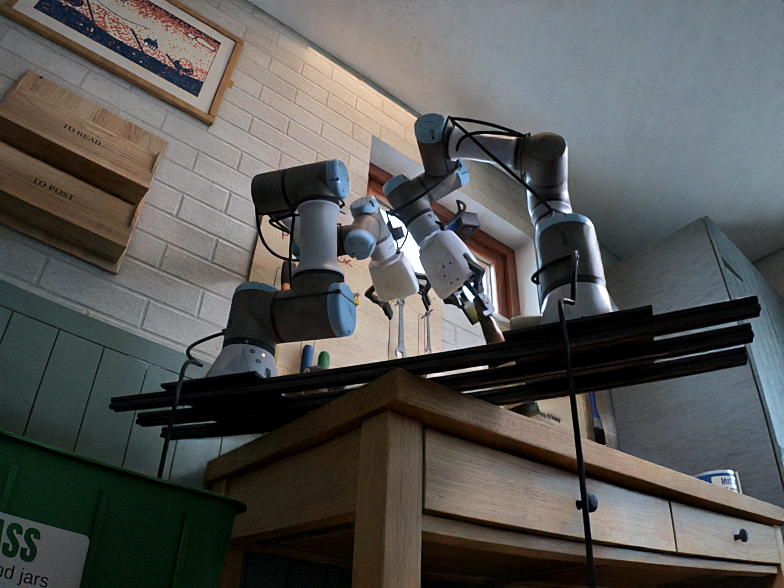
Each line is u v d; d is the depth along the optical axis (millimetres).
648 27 1902
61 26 1302
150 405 882
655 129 2276
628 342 718
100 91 1320
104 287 1127
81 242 1099
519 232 2383
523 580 1297
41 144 1095
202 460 1104
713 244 2170
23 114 1071
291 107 1771
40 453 550
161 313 1190
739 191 2537
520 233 2388
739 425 1805
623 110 2208
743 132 2253
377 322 1585
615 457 977
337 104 1936
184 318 1222
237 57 1682
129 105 1362
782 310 2577
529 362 761
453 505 730
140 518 593
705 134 2278
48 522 528
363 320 1554
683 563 1067
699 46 1944
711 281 2114
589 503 873
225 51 1669
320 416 834
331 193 1022
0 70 1151
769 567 1356
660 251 2364
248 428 945
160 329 1173
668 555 1042
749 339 675
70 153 1117
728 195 2563
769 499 1619
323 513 771
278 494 886
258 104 1678
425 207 1127
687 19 1861
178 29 1576
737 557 1213
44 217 1037
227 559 969
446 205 2265
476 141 1023
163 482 616
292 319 938
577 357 740
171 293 1227
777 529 1462
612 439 2143
